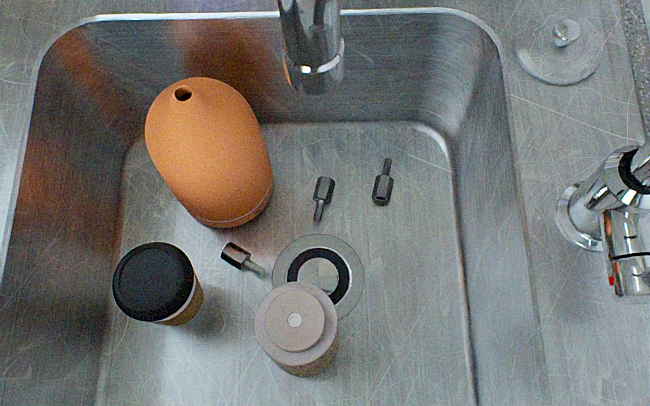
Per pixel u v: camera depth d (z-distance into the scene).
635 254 0.383
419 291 0.614
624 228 0.386
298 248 0.631
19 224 0.477
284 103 0.644
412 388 0.583
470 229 0.597
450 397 0.579
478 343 0.571
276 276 0.621
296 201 0.650
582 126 0.482
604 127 0.481
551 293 0.438
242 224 0.642
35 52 0.516
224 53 0.570
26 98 0.501
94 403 0.581
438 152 0.666
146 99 0.633
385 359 0.592
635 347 0.424
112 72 0.587
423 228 0.636
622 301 0.388
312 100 0.640
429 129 0.674
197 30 0.541
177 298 0.511
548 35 0.502
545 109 0.488
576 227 0.442
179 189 0.547
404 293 0.614
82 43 0.544
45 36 0.521
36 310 0.494
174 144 0.499
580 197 0.424
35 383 0.490
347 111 0.659
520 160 0.473
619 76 0.495
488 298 0.540
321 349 0.488
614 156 0.388
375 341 0.598
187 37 0.550
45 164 0.516
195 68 0.589
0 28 0.522
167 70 0.592
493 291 0.526
